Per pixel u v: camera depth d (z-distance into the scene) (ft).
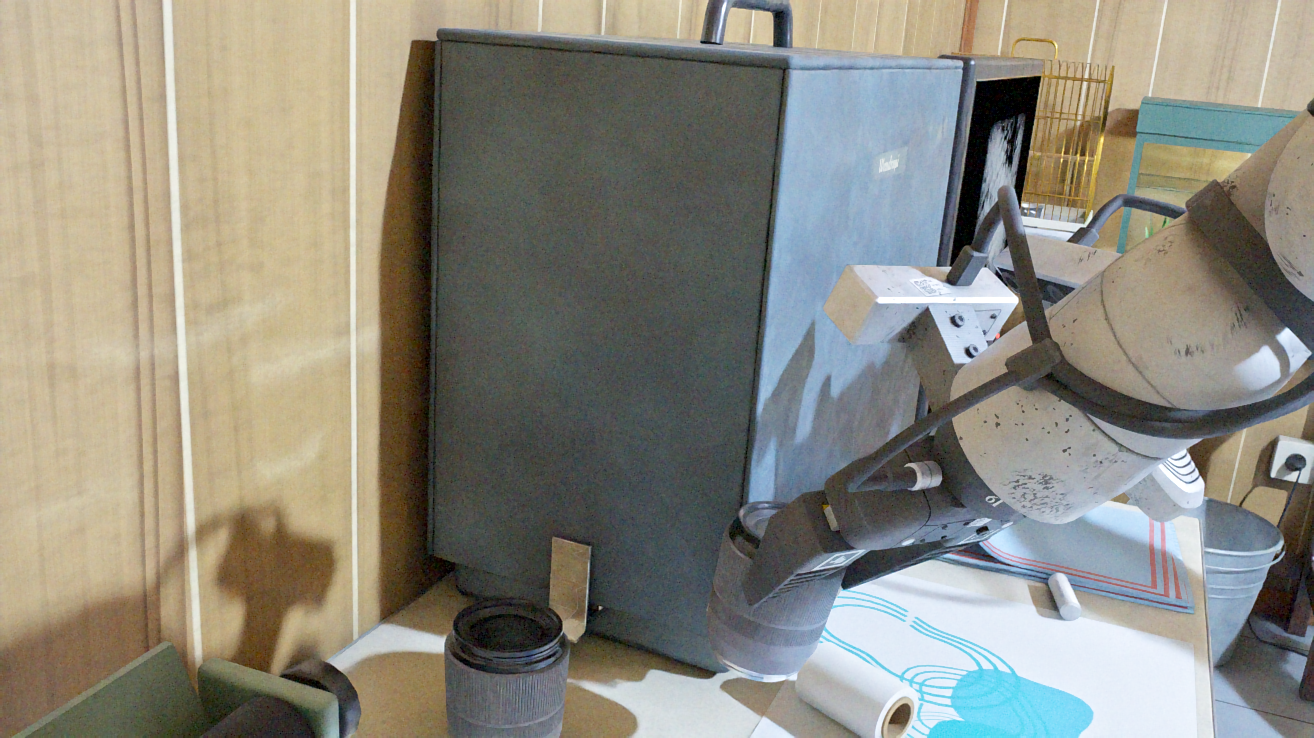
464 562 2.401
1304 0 7.090
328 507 2.176
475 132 2.150
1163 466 1.523
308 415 2.073
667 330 2.073
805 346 2.225
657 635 2.303
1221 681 7.118
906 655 2.420
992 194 4.818
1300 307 1.195
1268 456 7.803
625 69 1.991
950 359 1.565
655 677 2.277
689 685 2.258
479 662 1.851
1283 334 1.233
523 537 2.320
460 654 1.872
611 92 2.013
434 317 2.290
